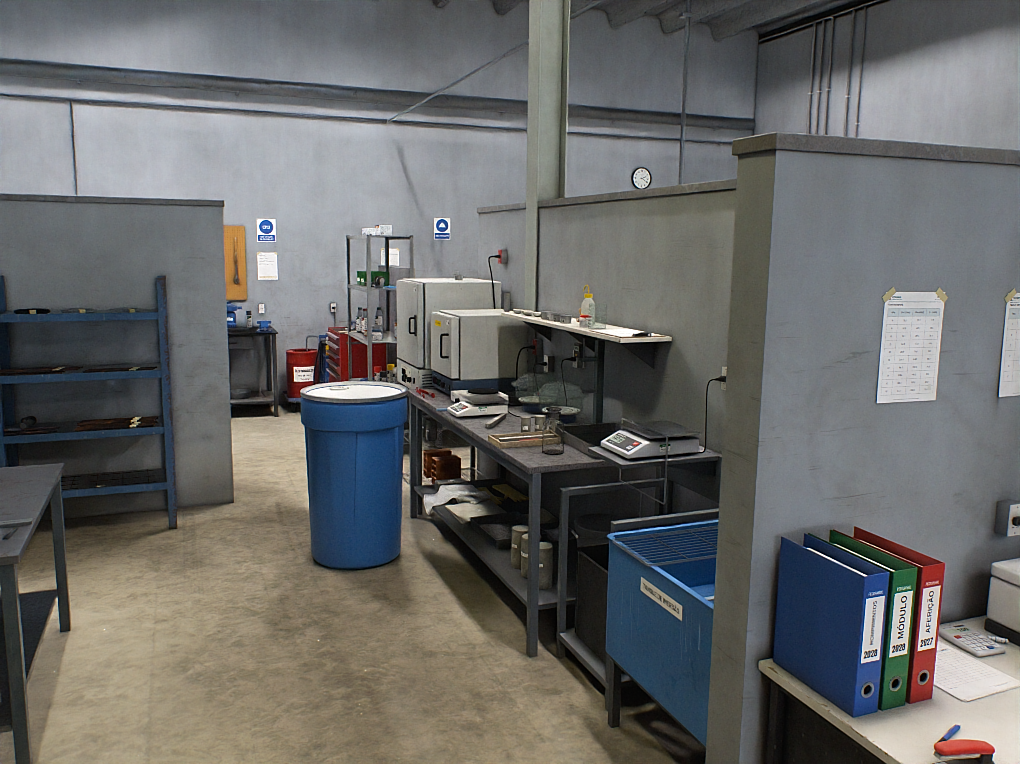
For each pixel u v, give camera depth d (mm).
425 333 5582
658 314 3964
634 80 10571
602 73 10400
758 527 2174
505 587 4545
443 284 5574
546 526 4859
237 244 9131
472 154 9954
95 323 5466
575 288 4779
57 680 3524
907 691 2020
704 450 3486
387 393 4836
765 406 2123
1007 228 2335
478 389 5092
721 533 2299
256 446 7613
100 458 5599
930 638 2010
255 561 4868
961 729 1914
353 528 4691
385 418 4645
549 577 3971
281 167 9197
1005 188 2310
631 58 10511
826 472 2229
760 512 2169
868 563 1985
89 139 8489
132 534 5288
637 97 10621
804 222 2082
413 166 9721
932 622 2004
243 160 9045
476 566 4837
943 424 2359
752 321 2134
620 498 4394
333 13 9153
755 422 2141
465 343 5153
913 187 2191
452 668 3668
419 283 5534
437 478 5926
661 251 3915
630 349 3960
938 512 2404
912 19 8826
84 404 5514
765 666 2195
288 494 6173
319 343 9347
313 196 9366
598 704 3395
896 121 9080
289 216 9305
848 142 2079
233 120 8950
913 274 2236
